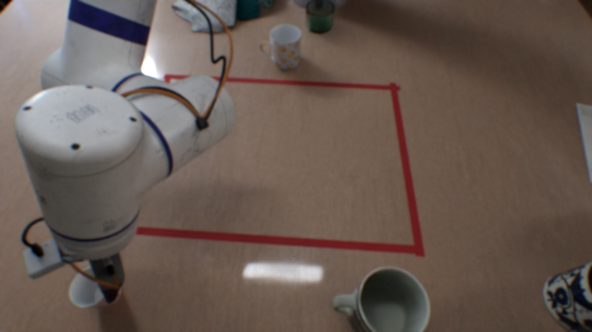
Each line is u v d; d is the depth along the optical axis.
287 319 0.535
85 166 0.260
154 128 0.344
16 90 0.832
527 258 0.584
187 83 0.412
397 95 0.803
